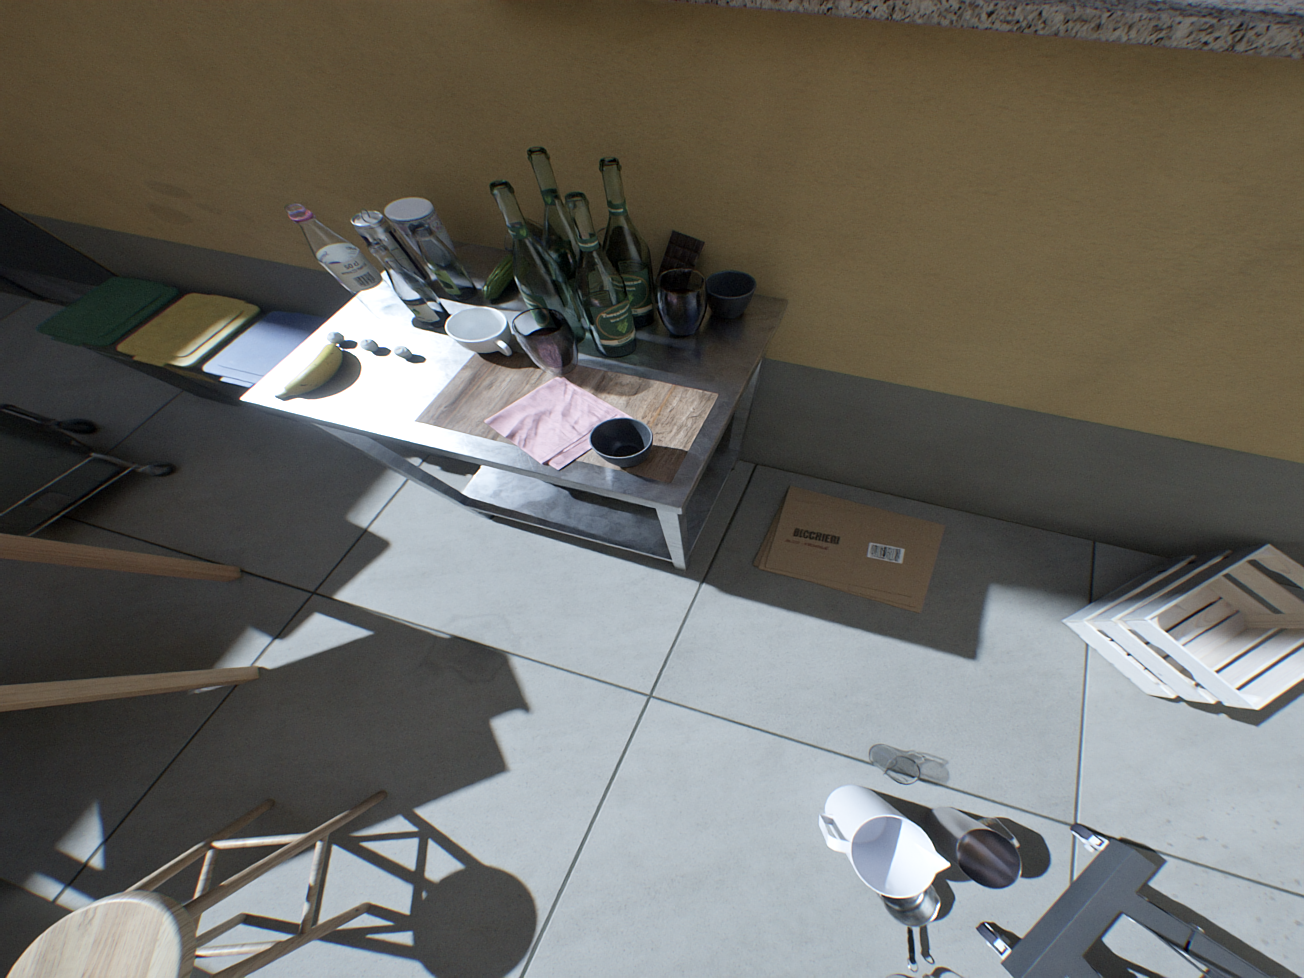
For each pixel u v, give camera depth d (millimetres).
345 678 1313
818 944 1041
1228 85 432
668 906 1075
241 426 1724
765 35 488
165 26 661
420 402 724
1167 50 421
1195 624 1333
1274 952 1025
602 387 731
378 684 1305
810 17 465
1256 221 529
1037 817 1143
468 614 1392
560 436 684
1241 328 657
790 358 1003
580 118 626
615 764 1207
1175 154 491
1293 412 775
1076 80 457
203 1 613
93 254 1453
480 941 1051
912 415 1083
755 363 753
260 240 1122
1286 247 546
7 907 1051
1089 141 500
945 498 1474
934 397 996
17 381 1841
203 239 1190
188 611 1408
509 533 1511
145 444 1693
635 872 1104
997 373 876
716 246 769
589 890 1090
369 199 885
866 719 1248
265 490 1598
